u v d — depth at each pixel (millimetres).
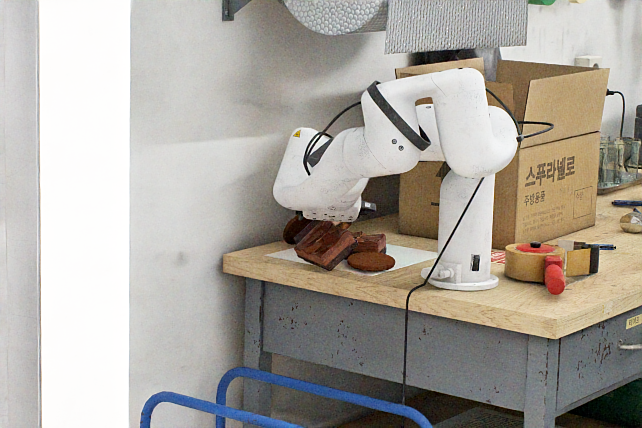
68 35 1799
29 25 1745
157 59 2949
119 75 1871
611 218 3608
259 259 3110
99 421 1922
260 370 3062
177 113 3012
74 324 1867
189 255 3092
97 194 1869
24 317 1812
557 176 3341
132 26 2887
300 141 2828
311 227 3152
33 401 1822
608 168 4288
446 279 2922
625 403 3507
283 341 3135
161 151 2991
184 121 3030
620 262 3167
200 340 3151
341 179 2729
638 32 4458
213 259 3150
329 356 3072
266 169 3243
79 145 1835
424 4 3050
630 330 3025
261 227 3255
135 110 2921
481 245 2909
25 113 1767
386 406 2885
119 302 1922
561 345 2815
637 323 3044
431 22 3039
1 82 1776
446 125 2585
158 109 2969
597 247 3034
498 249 3250
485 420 3531
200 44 3037
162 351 3067
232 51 3112
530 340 2796
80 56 1818
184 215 3065
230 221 3175
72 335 1867
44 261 1816
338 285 2989
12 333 1827
